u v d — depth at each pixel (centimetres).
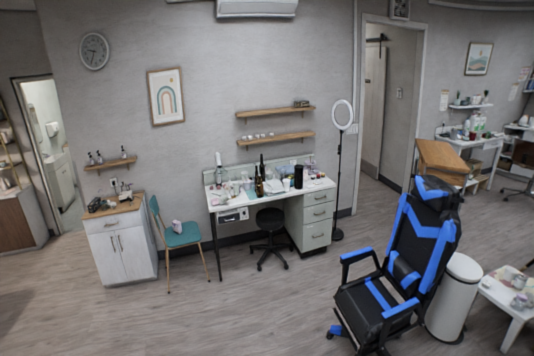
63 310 225.2
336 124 287.4
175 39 235.1
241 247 319.2
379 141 444.3
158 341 202.5
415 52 334.5
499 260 247.8
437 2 301.4
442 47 329.3
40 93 417.8
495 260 248.4
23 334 201.0
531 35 378.1
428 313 189.2
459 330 172.0
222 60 254.8
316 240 284.0
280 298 244.0
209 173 279.4
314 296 242.4
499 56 371.3
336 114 311.0
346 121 318.1
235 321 222.6
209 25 240.2
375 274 184.8
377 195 414.4
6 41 262.4
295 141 306.1
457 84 360.5
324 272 270.5
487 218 321.7
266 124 289.5
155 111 249.6
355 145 333.2
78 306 230.9
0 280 263.7
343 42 284.7
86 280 265.5
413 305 134.9
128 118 244.3
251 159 297.1
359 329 153.5
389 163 432.2
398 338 187.9
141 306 236.7
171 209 287.2
